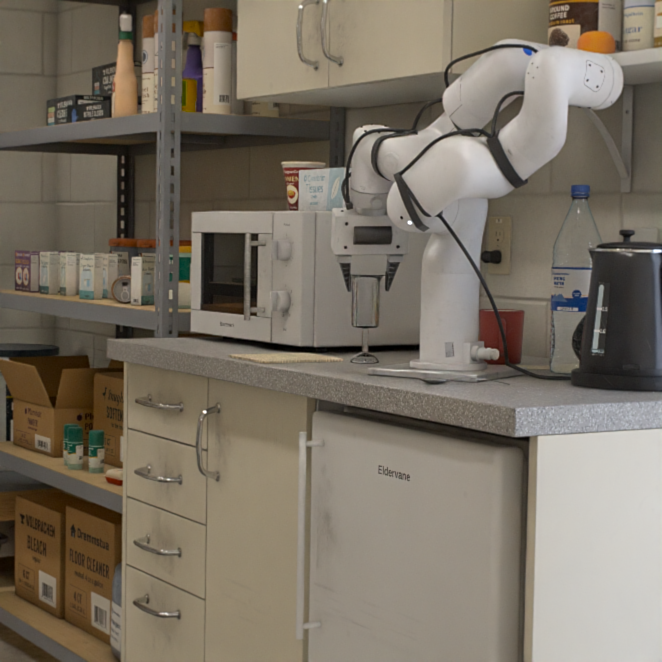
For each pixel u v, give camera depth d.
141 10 4.637
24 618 4.292
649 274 2.428
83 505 4.252
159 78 3.464
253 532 2.892
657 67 2.538
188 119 3.477
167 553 3.147
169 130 3.453
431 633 2.372
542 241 3.065
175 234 3.476
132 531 3.356
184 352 3.035
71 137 3.911
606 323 2.441
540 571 2.196
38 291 4.373
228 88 3.608
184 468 3.134
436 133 2.717
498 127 3.179
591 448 2.228
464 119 2.567
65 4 5.142
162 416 3.218
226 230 3.276
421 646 2.395
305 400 2.722
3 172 5.141
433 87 3.083
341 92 3.229
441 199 2.488
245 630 2.925
